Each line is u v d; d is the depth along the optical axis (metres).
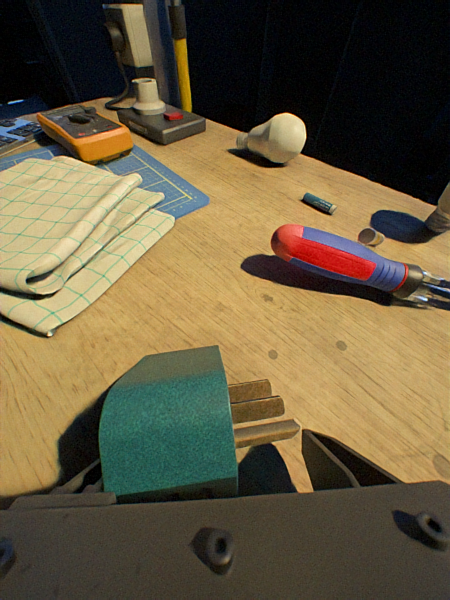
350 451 0.086
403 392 0.139
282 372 0.145
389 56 1.690
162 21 0.407
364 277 0.164
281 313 0.171
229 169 0.307
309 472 0.098
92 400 0.132
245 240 0.220
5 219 0.202
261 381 0.115
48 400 0.132
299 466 0.116
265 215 0.245
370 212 0.254
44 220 0.202
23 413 0.127
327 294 0.183
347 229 0.234
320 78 2.226
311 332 0.162
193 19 1.778
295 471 0.115
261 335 0.160
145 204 0.226
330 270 0.166
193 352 0.114
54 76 3.023
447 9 1.385
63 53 1.374
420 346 0.157
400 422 0.129
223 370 0.082
